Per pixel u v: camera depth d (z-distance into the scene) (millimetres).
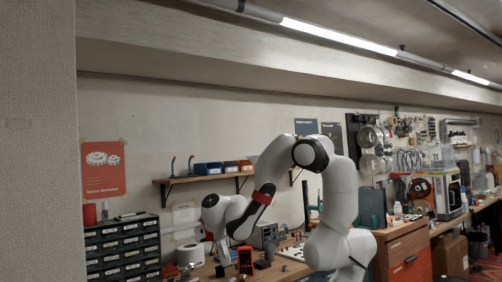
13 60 837
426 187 3071
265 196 1067
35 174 850
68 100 917
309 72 2038
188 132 1999
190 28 1523
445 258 2822
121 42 1318
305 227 2328
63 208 886
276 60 1863
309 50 2055
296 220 2527
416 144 3855
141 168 1801
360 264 986
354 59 2363
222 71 1836
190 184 1979
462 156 4841
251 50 1750
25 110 847
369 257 1008
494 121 6117
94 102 1678
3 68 822
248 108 2317
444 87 3388
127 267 1476
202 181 2032
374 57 2539
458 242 2986
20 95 842
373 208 2149
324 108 2865
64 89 912
